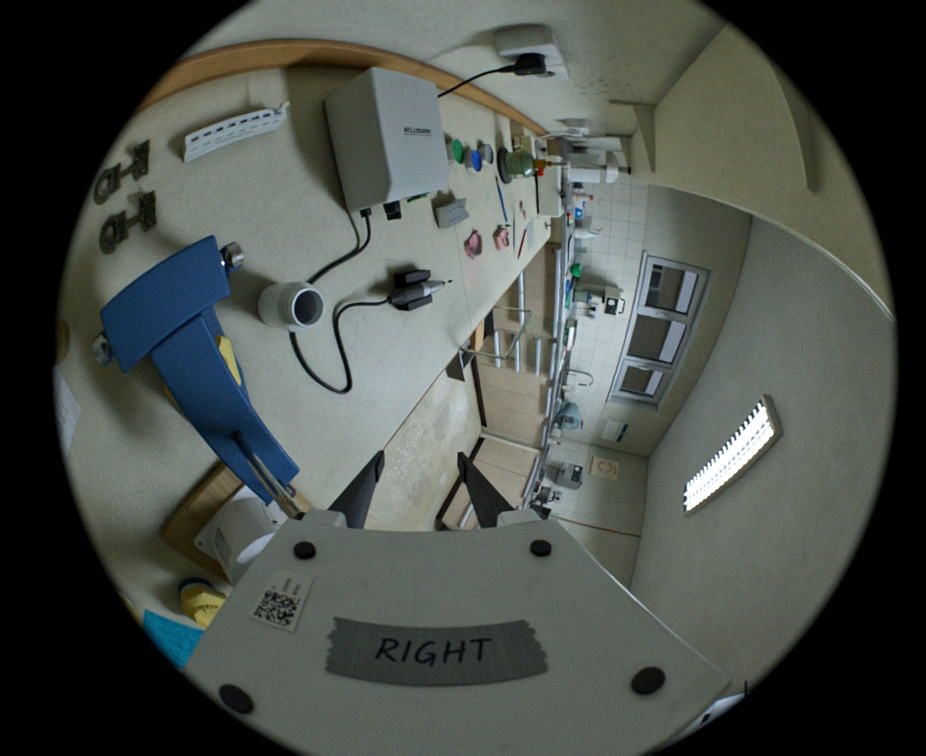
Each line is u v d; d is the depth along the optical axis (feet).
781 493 1.741
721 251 4.251
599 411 9.854
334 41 0.301
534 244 3.684
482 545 0.199
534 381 7.706
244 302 0.614
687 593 3.006
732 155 0.359
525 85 1.135
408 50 0.546
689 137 0.650
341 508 0.277
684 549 4.235
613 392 9.364
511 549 0.193
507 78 1.014
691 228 4.424
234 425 0.379
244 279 0.593
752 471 2.844
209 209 0.391
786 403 2.248
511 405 8.946
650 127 1.221
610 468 10.262
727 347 4.983
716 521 3.457
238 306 0.596
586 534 8.277
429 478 7.501
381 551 0.176
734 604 1.406
